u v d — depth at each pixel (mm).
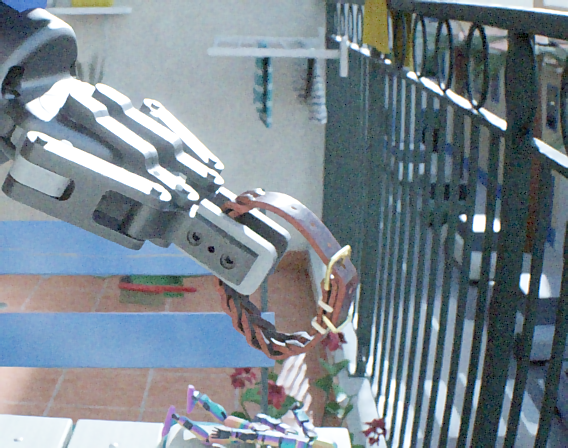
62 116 385
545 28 815
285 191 3533
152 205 357
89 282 3523
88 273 1123
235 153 3531
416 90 1623
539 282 920
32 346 1114
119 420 2388
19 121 372
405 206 1787
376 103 2158
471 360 1177
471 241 1244
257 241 368
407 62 1903
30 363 1111
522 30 902
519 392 954
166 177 378
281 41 3164
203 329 1102
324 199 3438
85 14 3497
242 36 3414
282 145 3491
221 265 369
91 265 1124
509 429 967
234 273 368
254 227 393
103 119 386
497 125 1055
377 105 2159
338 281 354
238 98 3476
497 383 1058
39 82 403
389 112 1956
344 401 2182
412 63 1662
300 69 2990
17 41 384
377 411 1941
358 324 2325
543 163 871
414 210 1678
